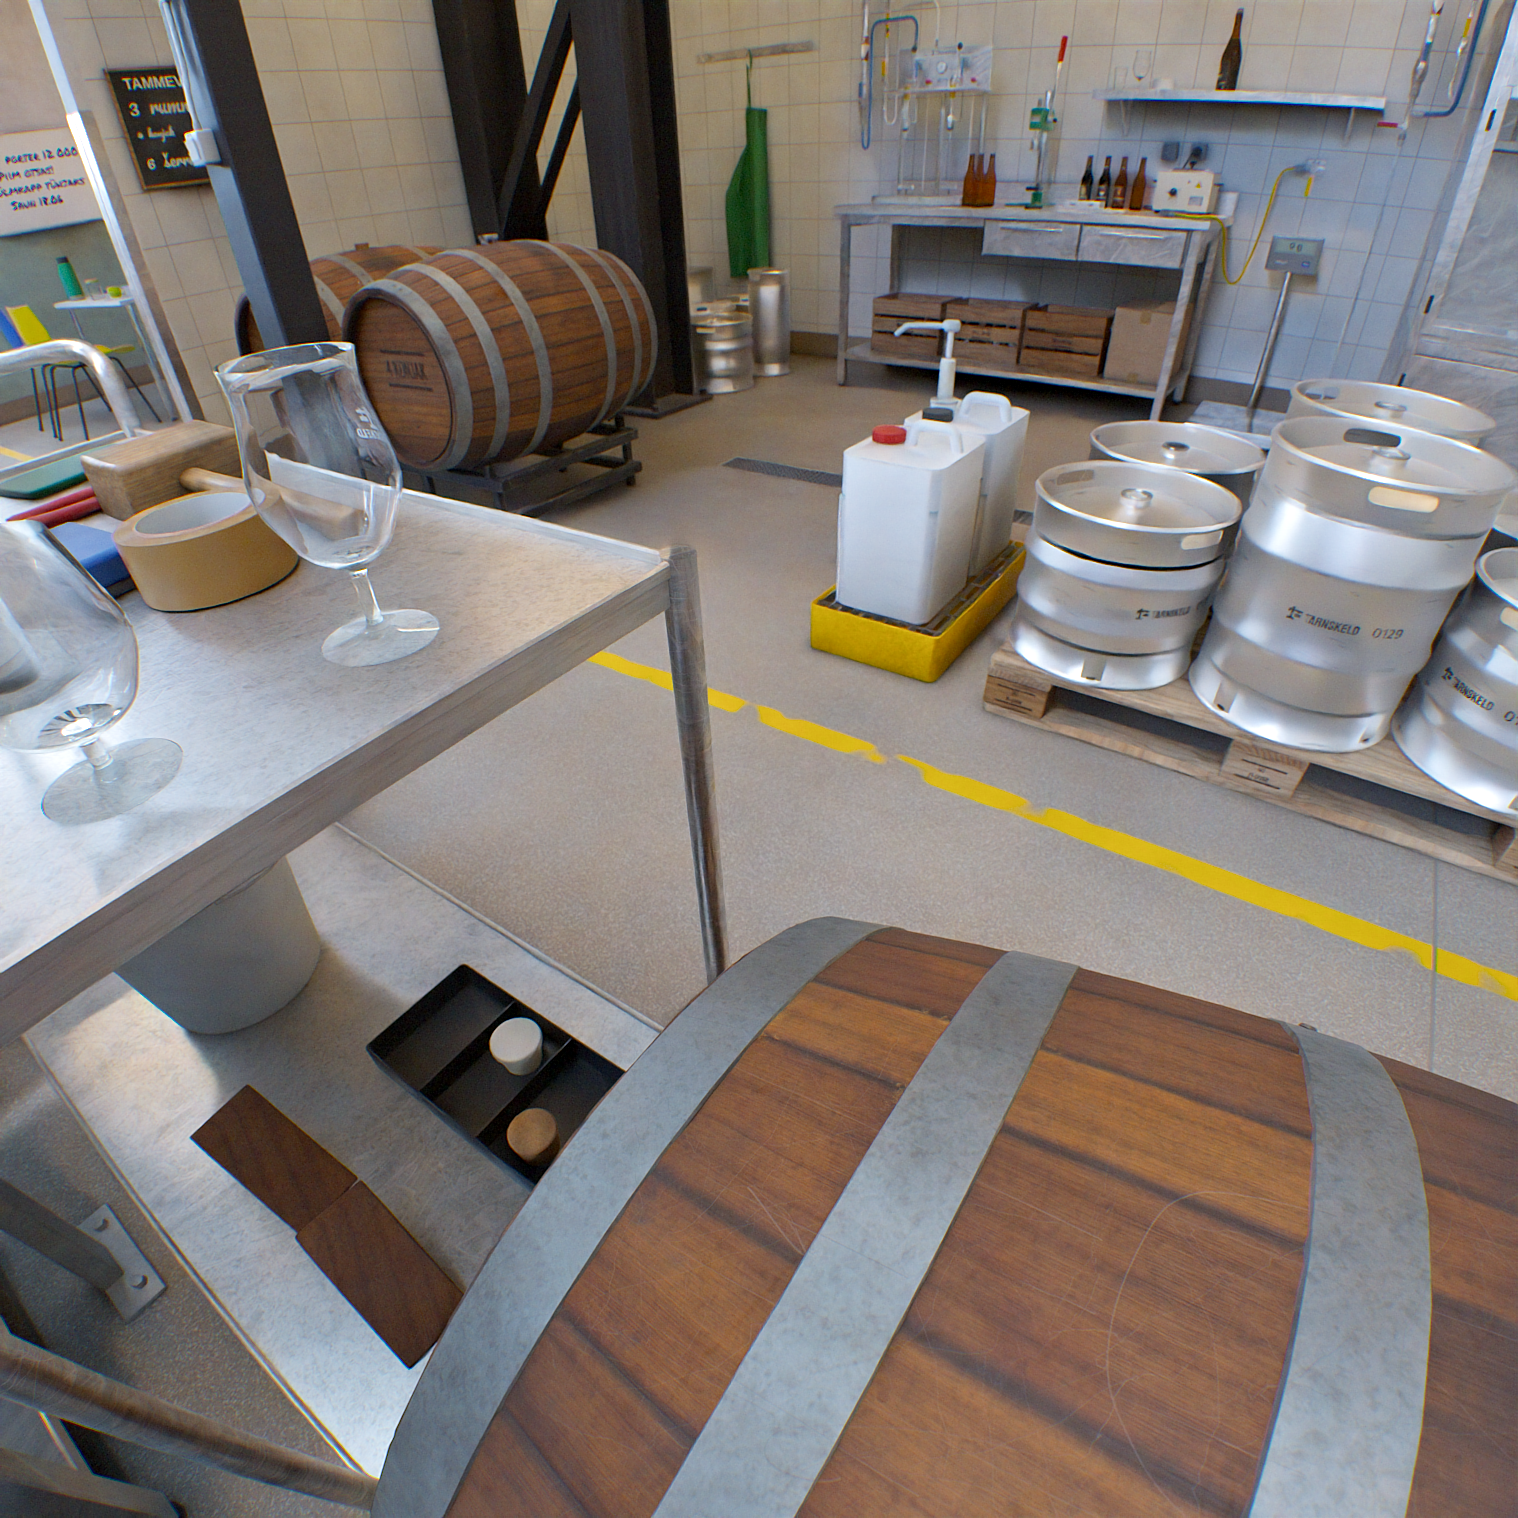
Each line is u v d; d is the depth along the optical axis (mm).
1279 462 1302
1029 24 3406
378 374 2488
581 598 488
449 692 393
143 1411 364
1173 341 3333
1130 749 1686
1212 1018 425
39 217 4795
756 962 467
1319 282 3369
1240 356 3731
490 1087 924
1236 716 1518
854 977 448
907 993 428
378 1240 741
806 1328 282
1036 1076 359
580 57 3106
